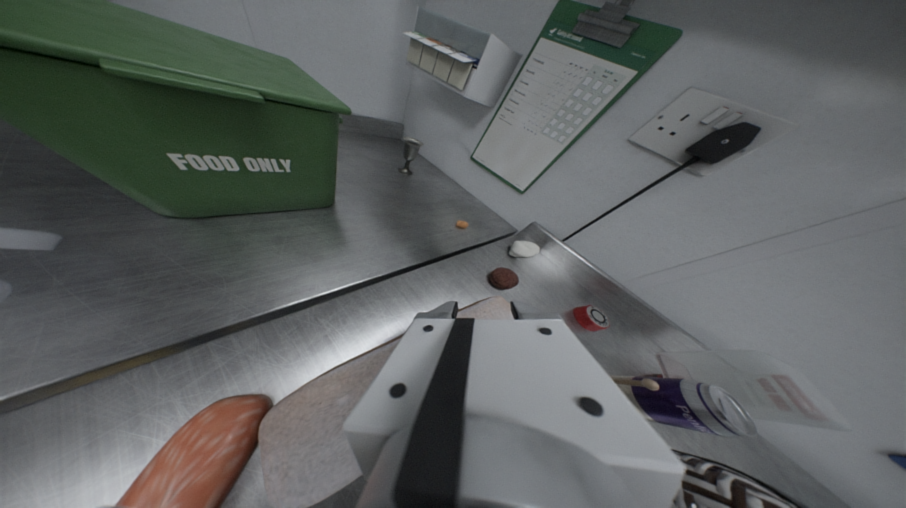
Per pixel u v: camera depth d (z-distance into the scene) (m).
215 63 0.173
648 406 0.203
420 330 0.112
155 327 0.175
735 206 0.290
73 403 0.130
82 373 0.146
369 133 0.658
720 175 0.288
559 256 0.460
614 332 0.377
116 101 0.144
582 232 0.450
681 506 0.107
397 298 0.265
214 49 0.196
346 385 0.151
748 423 0.171
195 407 0.146
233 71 0.175
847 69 0.205
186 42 0.183
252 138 0.204
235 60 0.195
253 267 0.238
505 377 0.074
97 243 0.201
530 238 0.492
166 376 0.151
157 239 0.223
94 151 0.161
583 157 0.389
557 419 0.057
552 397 0.064
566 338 0.095
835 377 0.295
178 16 0.334
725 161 0.274
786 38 0.219
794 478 0.319
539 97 0.389
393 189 0.474
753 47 0.233
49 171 0.233
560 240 0.454
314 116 0.212
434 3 0.456
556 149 0.407
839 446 0.322
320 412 0.137
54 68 0.122
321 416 0.136
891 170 0.211
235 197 0.253
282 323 0.201
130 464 0.122
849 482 0.332
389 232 0.365
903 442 0.279
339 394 0.146
